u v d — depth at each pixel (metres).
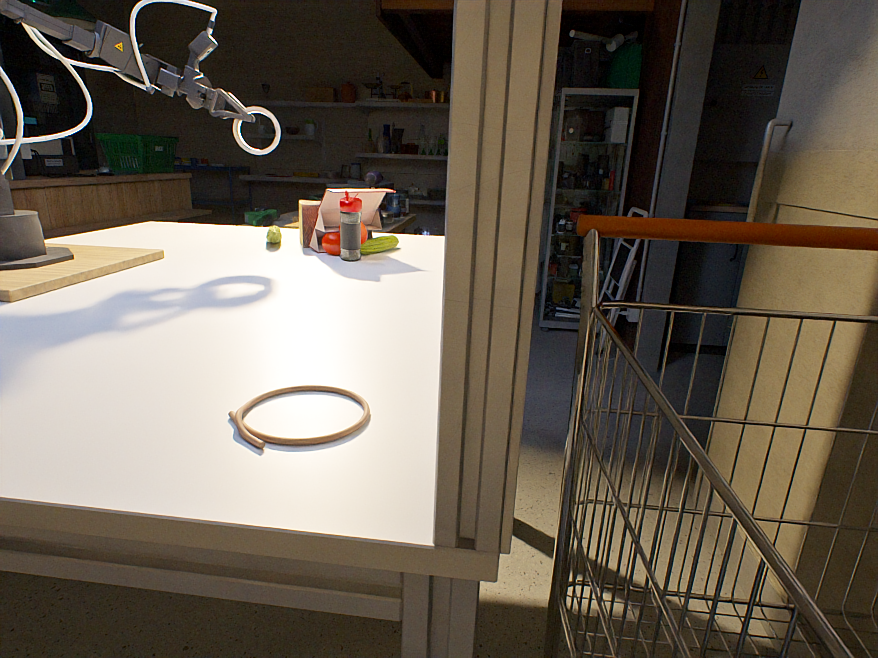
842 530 1.086
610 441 2.240
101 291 0.857
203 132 6.359
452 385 0.289
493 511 0.309
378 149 6.125
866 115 1.102
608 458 2.110
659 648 1.289
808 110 1.316
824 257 1.210
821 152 1.235
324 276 1.017
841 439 1.108
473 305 0.283
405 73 5.900
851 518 1.062
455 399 0.291
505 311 0.273
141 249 1.117
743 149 3.178
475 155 0.252
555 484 1.928
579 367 0.698
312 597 0.358
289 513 0.347
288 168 6.313
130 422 0.455
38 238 0.965
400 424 0.468
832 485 1.127
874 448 1.013
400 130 6.035
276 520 0.340
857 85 1.137
